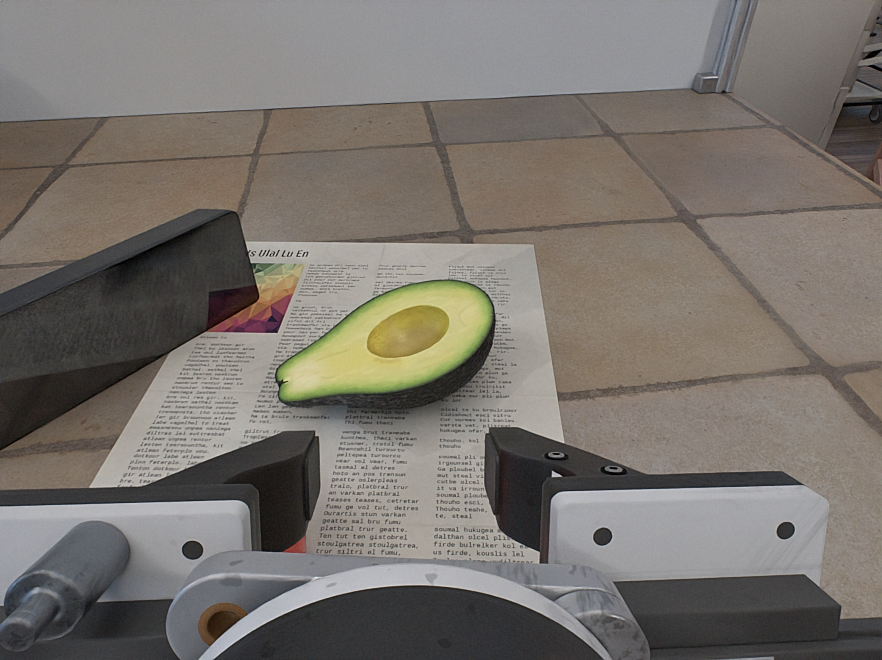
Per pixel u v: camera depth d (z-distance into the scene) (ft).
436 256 1.316
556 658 0.177
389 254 1.323
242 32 1.909
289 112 2.045
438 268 1.278
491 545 0.769
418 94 2.106
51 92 1.945
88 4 1.806
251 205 1.511
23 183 1.617
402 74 2.056
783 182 1.600
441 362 0.862
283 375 0.915
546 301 1.185
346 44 1.972
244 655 0.179
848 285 1.223
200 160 1.732
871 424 0.929
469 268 1.277
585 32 2.049
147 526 0.271
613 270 1.271
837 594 0.718
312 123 1.962
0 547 0.267
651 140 1.835
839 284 1.226
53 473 0.863
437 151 1.775
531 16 1.994
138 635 0.253
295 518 0.454
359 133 1.891
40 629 0.218
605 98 2.144
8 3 1.778
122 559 0.265
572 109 2.056
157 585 0.277
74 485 0.846
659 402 0.968
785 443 0.900
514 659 0.167
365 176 1.642
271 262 1.300
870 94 8.363
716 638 0.276
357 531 0.786
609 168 1.676
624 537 0.292
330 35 1.949
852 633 0.288
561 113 2.025
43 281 0.904
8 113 1.968
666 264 1.288
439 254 1.322
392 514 0.806
